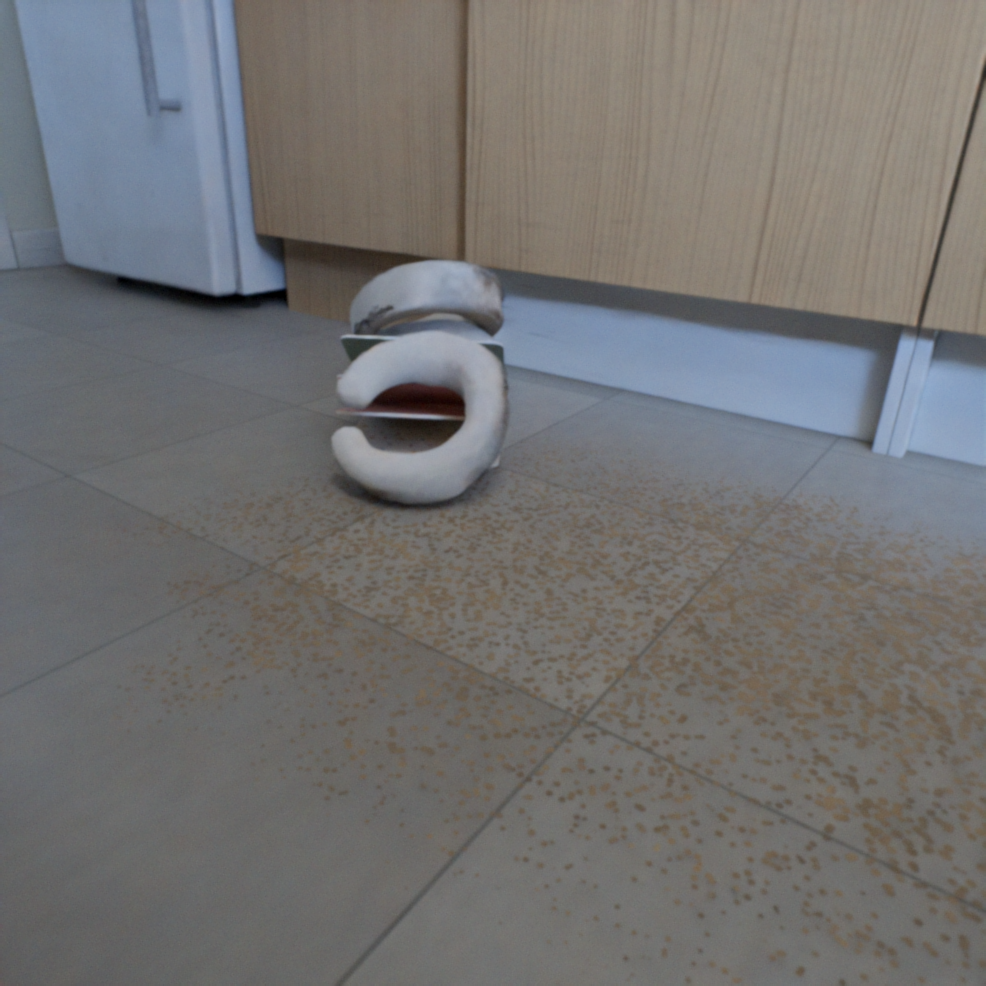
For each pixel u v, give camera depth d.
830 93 0.811
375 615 0.574
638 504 0.768
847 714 0.490
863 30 0.777
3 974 0.324
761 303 0.921
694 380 1.060
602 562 0.659
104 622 0.557
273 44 1.277
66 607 0.573
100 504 0.731
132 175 1.490
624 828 0.402
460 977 0.329
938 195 0.785
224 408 0.996
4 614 0.562
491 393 0.741
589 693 0.500
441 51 1.101
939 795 0.430
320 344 1.316
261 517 0.717
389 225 1.259
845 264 0.855
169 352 1.239
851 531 0.727
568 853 0.388
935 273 0.809
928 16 0.744
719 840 0.398
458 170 1.149
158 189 1.457
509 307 1.197
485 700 0.492
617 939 0.347
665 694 0.503
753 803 0.420
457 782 0.428
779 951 0.343
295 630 0.555
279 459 0.846
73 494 0.749
